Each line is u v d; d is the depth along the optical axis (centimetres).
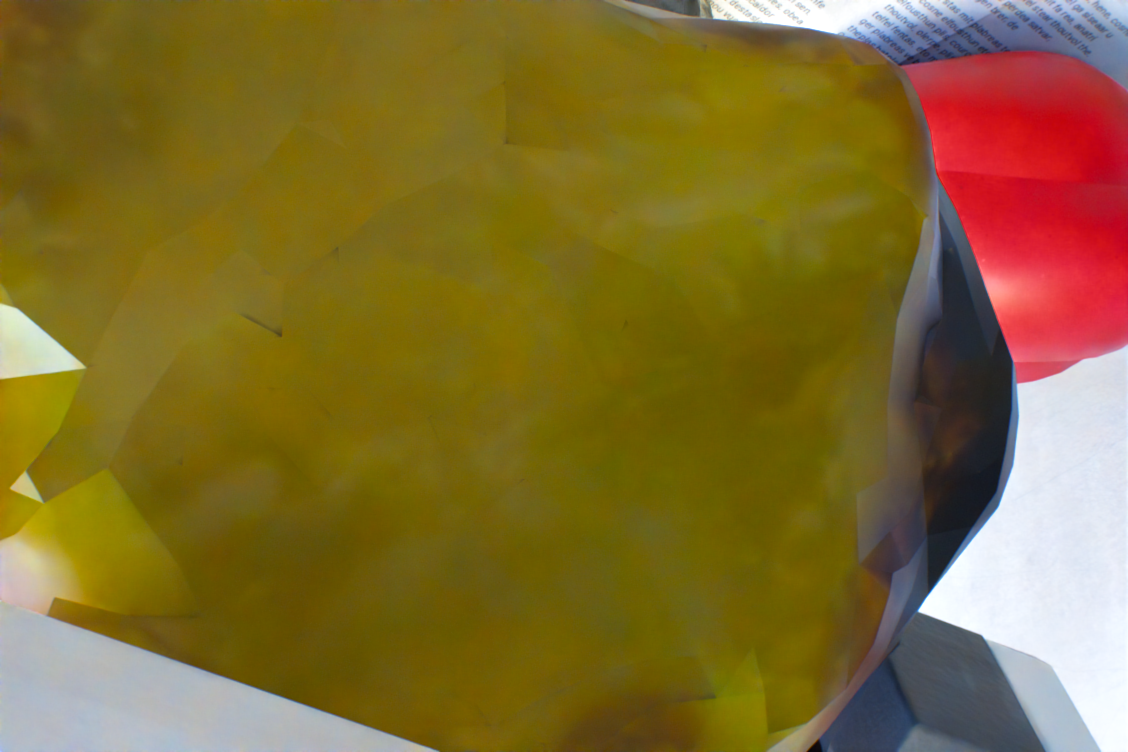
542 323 9.6
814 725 10.3
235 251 9.4
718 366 10.0
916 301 10.5
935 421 10.8
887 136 10.2
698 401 10.0
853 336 10.2
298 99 9.7
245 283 9.3
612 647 9.9
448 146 9.5
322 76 9.7
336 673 9.5
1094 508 52.7
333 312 9.3
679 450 9.9
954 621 55.3
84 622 9.3
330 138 9.6
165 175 9.4
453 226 9.4
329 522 9.5
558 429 9.7
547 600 9.8
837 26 46.4
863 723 11.8
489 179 9.5
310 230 9.4
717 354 10.0
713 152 10.2
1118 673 50.3
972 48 46.9
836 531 10.2
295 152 9.6
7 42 9.3
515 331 9.6
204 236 9.4
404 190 9.4
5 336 9.4
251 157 9.6
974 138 43.3
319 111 9.6
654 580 9.9
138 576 9.3
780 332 10.0
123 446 9.2
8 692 6.2
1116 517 52.1
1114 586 51.3
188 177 9.5
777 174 10.1
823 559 10.1
